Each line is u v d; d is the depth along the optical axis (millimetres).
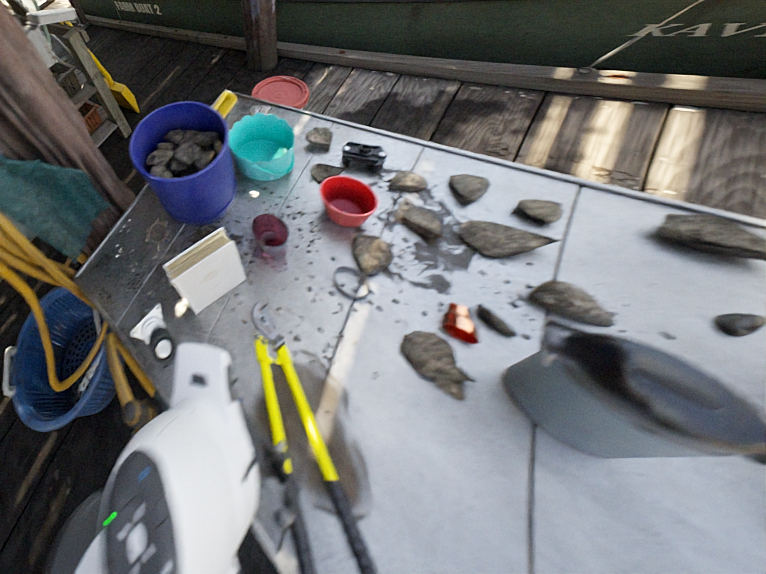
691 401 434
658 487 562
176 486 283
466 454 596
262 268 828
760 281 658
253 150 1065
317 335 719
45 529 1374
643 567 535
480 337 664
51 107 791
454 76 1992
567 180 785
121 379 698
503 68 1882
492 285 703
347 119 2048
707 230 675
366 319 714
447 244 759
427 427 618
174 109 963
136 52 3508
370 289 742
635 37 1627
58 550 338
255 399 689
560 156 1623
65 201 924
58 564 333
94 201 962
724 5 1579
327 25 2460
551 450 587
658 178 1507
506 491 574
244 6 2269
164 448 303
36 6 1319
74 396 1576
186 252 693
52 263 898
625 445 502
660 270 680
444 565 554
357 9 2236
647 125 1633
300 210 892
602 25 1752
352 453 620
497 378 633
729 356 617
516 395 599
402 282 736
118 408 1490
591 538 548
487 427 607
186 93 2741
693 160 1525
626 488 564
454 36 2067
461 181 813
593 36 1797
